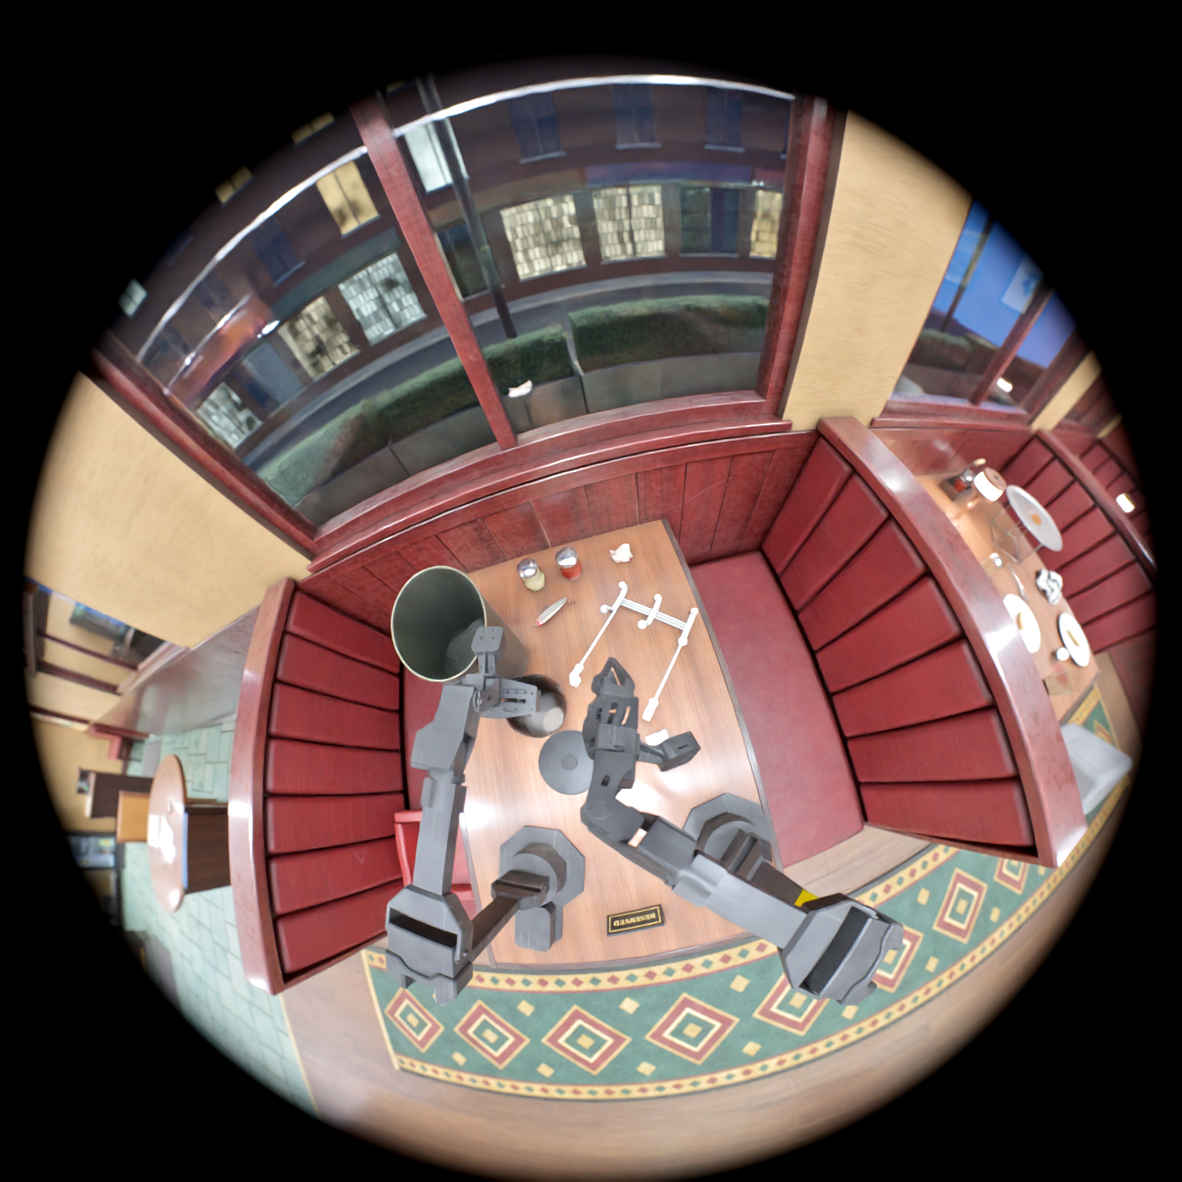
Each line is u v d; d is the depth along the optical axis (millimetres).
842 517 666
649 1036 694
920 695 492
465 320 367
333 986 844
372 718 936
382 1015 774
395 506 679
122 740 1712
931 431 615
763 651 982
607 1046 687
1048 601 498
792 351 473
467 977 192
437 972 181
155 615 570
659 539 884
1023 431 536
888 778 588
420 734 325
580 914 515
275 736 575
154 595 507
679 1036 673
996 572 609
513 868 515
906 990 486
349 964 930
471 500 694
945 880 687
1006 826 234
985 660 318
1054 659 426
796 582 948
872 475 514
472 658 712
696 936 454
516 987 882
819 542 786
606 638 785
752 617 1038
